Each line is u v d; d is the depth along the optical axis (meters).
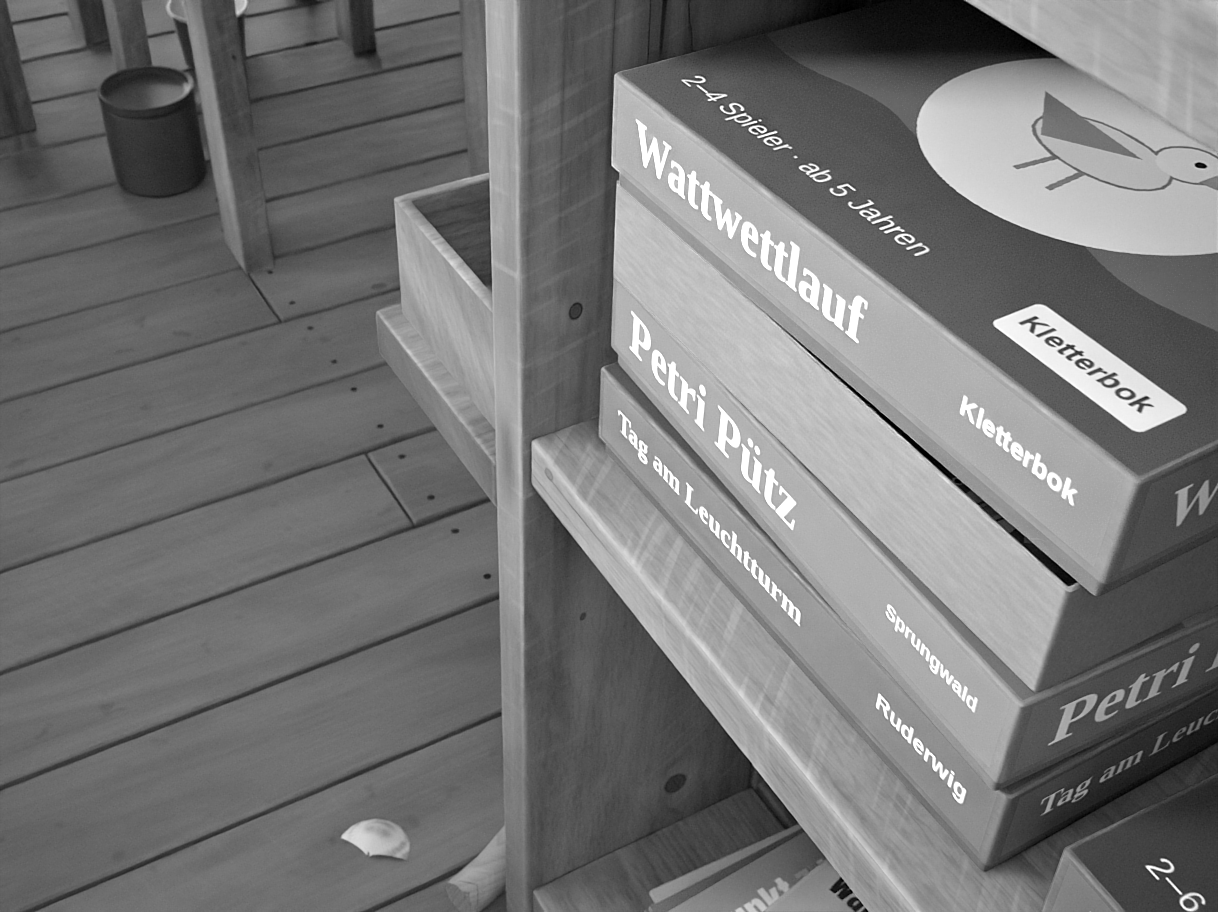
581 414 0.738
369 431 1.439
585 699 0.881
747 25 0.649
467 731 1.179
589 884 0.977
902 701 0.560
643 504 0.697
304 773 1.144
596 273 0.689
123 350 1.518
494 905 1.066
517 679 0.850
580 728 0.895
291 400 1.469
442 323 0.814
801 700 0.614
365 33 1.991
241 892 1.068
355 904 1.063
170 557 1.308
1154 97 0.335
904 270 0.496
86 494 1.362
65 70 1.941
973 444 0.477
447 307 0.799
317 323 1.562
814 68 0.598
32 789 1.126
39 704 1.185
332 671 1.219
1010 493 0.470
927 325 0.478
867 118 0.570
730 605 0.652
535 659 0.834
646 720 0.926
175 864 1.083
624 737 0.925
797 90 0.584
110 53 1.979
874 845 0.564
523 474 0.743
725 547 0.642
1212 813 0.520
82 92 1.904
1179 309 0.485
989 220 0.520
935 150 0.554
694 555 0.674
